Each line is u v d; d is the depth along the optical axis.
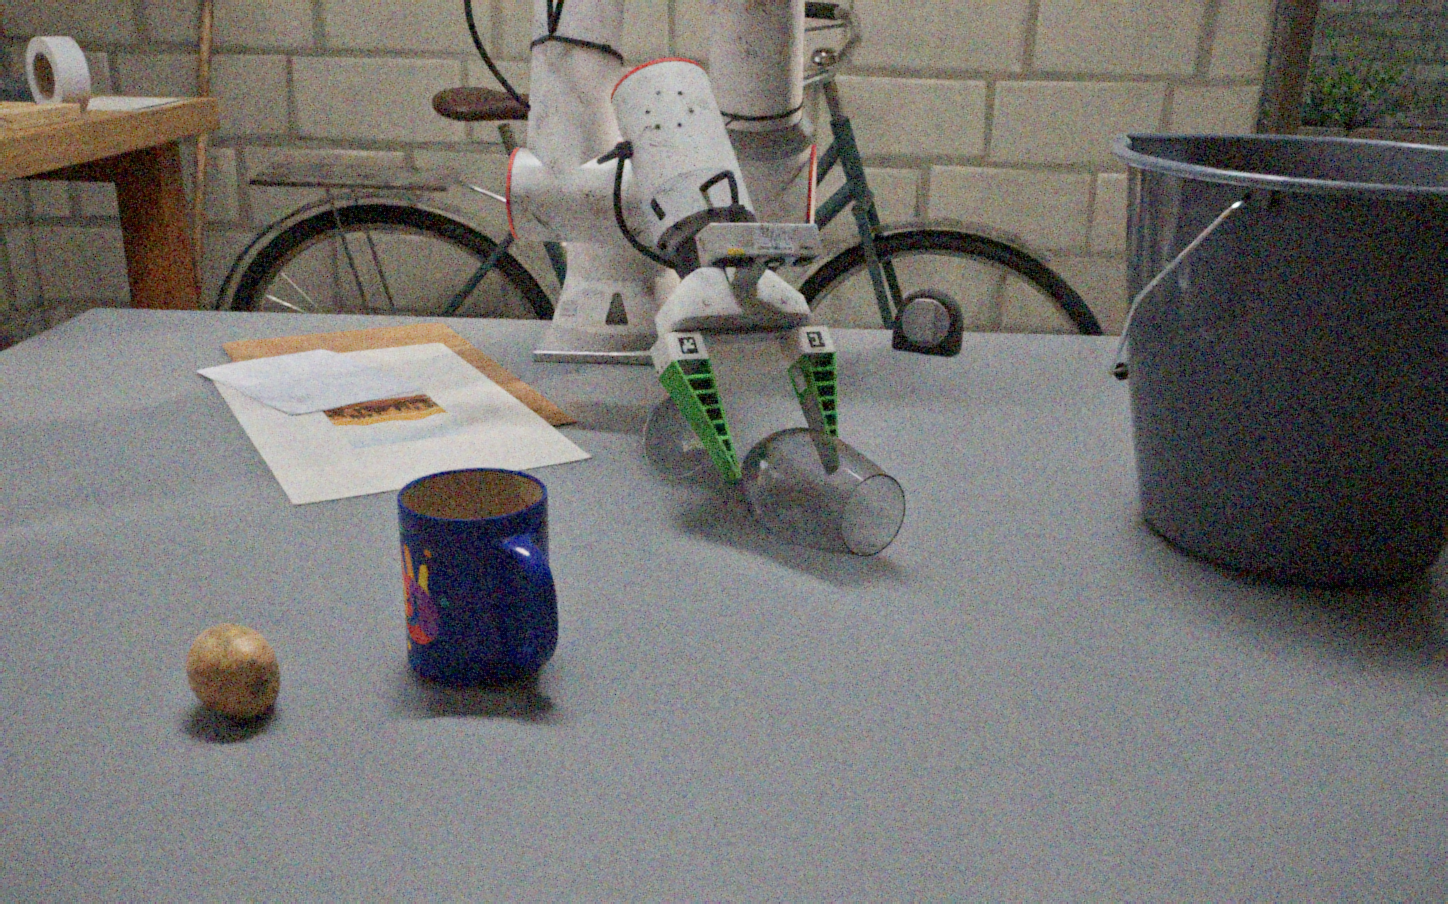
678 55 2.682
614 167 1.071
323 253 2.833
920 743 0.667
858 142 2.741
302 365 1.277
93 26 2.676
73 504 0.934
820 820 0.602
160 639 0.747
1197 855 0.585
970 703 0.706
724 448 0.889
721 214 0.950
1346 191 0.726
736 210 0.909
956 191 2.774
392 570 0.845
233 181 2.783
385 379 1.239
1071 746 0.668
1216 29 2.657
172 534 0.889
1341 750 0.672
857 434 1.137
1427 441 0.795
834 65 2.209
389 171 2.406
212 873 0.553
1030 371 1.349
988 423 1.178
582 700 0.697
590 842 0.581
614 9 1.086
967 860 0.577
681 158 0.954
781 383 1.280
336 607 0.792
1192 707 0.709
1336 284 0.758
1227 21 2.651
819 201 2.785
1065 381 1.317
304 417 1.127
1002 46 2.672
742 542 0.905
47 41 1.834
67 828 0.579
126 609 0.781
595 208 1.071
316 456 1.036
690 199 0.943
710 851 0.577
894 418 1.184
